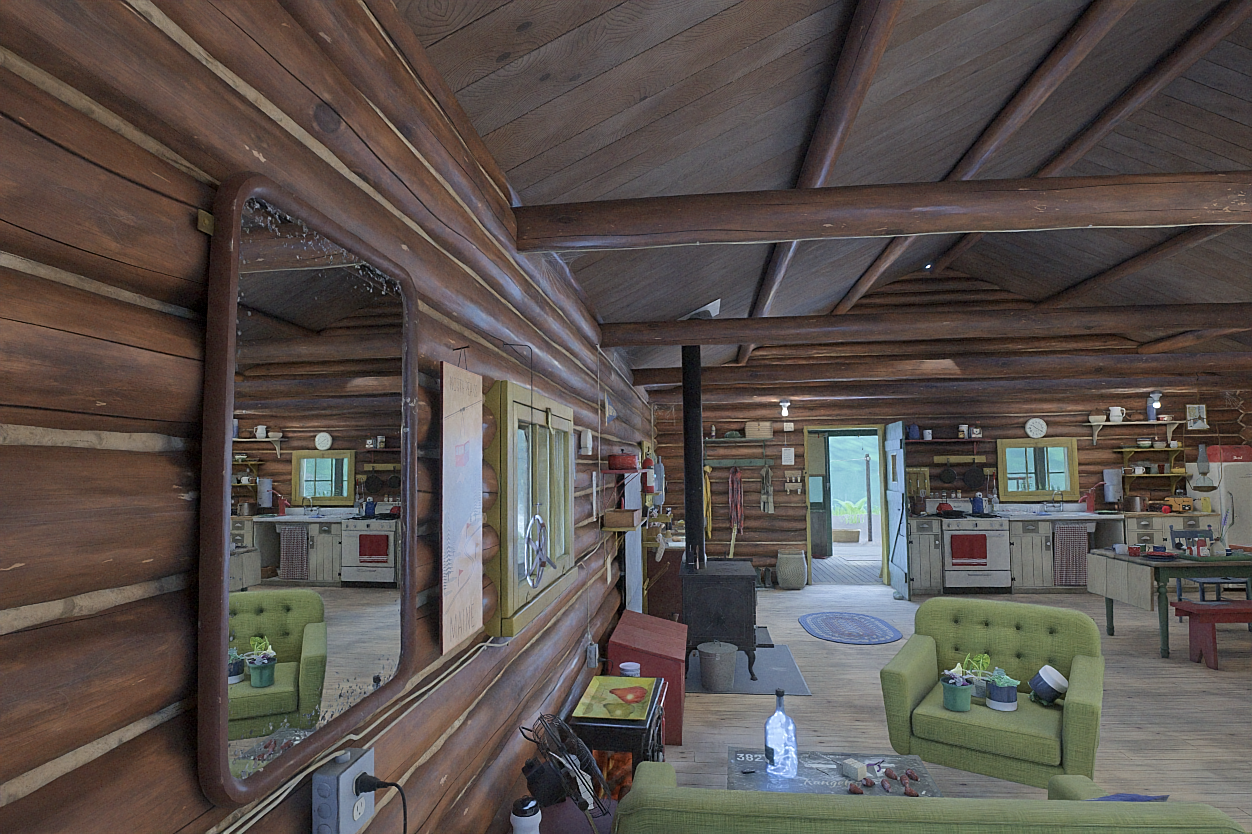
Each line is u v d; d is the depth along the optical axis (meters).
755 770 2.600
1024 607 3.133
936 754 2.786
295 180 0.952
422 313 1.441
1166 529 7.258
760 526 8.466
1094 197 1.922
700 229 2.083
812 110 2.582
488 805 1.727
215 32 0.805
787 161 2.978
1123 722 3.684
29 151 0.544
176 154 0.773
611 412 4.271
